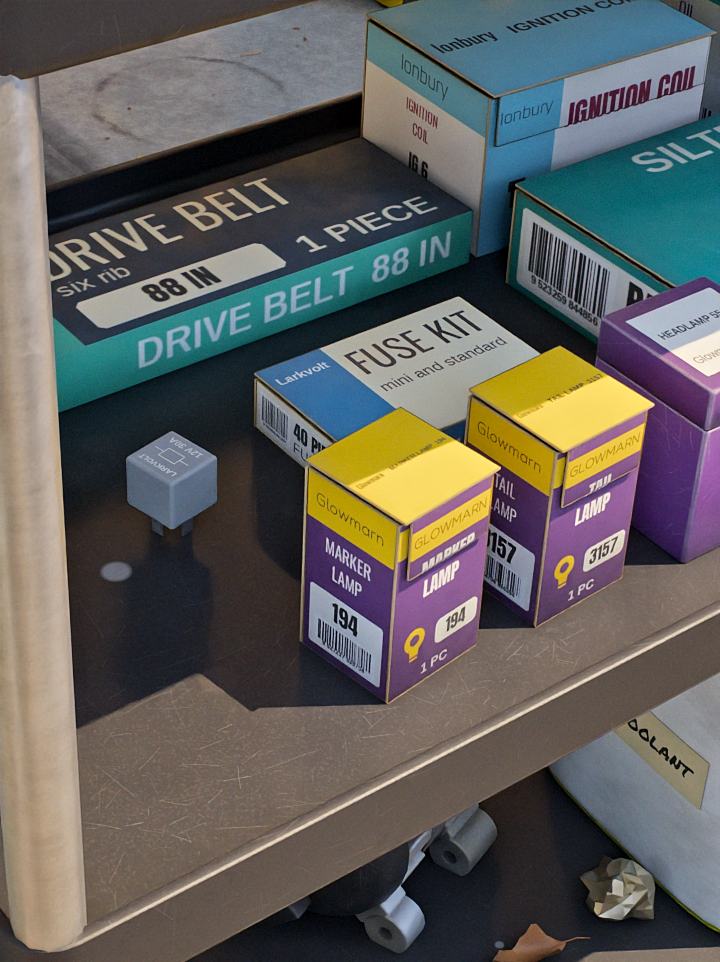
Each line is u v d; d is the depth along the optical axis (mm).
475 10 1095
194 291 976
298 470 920
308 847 726
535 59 1050
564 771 1240
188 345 975
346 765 774
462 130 1048
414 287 1048
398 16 1084
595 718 804
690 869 1158
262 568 864
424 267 1050
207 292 976
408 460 775
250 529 885
